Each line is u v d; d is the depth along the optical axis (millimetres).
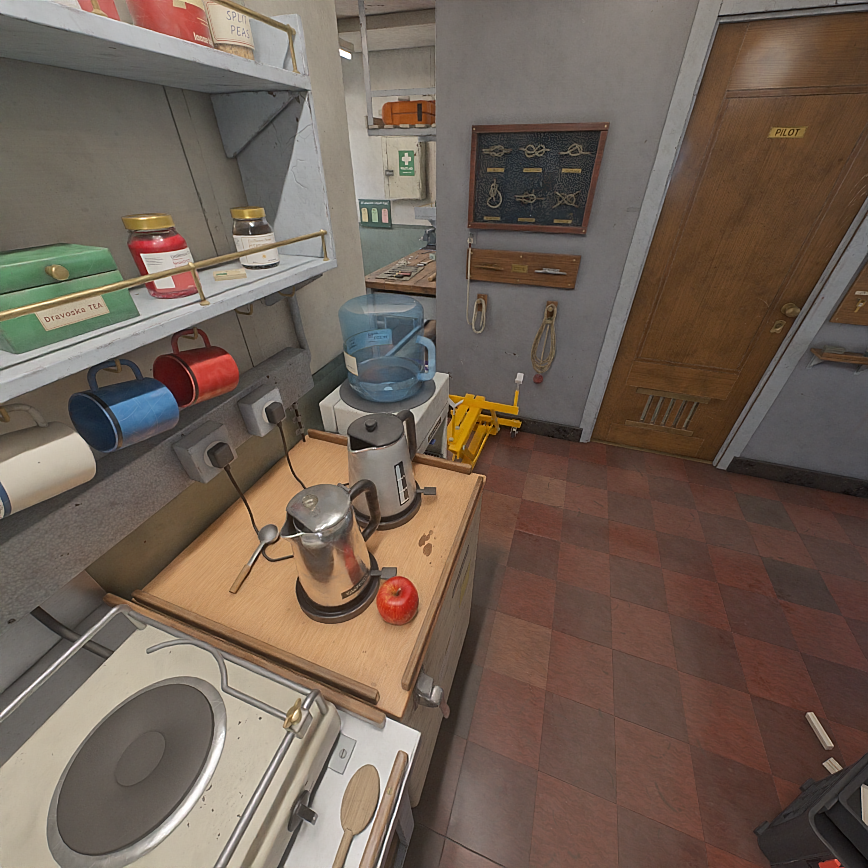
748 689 1329
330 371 1174
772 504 2047
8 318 345
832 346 1733
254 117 652
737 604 1585
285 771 411
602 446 2461
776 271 1712
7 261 383
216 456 675
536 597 1609
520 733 1226
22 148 457
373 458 738
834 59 1332
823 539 1858
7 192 452
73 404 474
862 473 2037
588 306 2020
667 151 1572
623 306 1957
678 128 1523
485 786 1122
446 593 727
